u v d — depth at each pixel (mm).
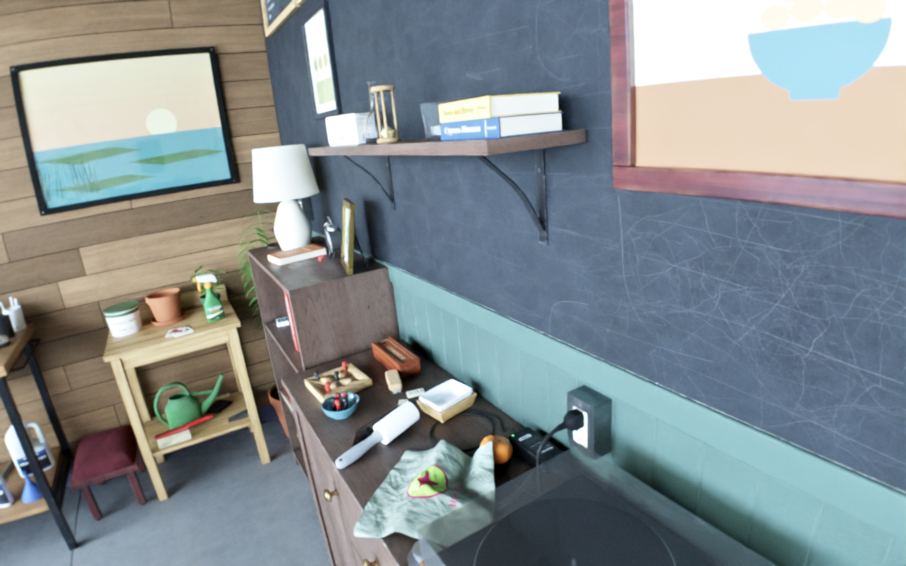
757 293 624
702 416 728
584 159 828
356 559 1240
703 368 720
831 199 498
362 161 1684
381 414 1286
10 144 1980
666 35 632
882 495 519
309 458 1561
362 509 959
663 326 767
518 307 1091
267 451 2504
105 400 2406
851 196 480
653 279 763
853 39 451
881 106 446
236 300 2678
